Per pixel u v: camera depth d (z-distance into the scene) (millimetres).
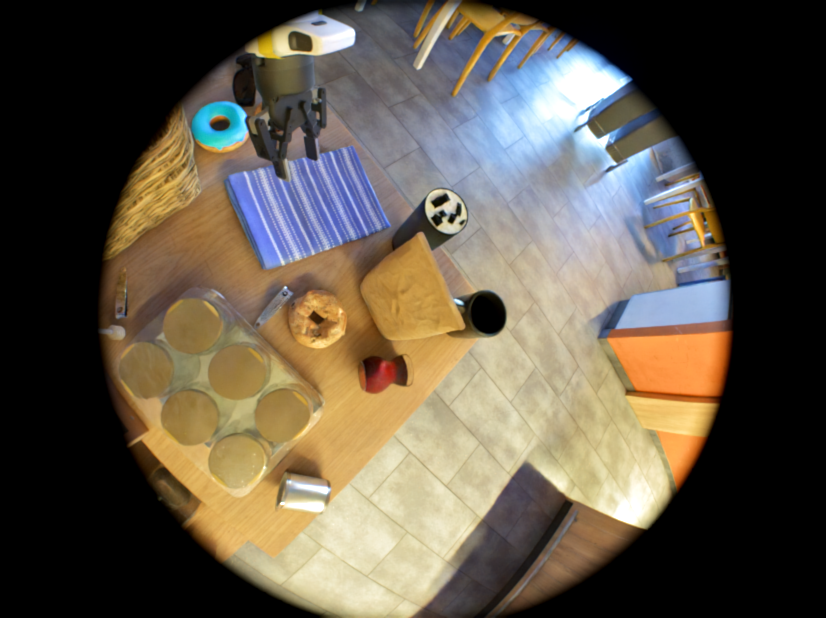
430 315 331
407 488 1328
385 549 1248
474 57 1441
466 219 402
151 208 319
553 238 1923
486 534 1470
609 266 2167
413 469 1352
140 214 306
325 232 459
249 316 413
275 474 401
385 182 527
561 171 2063
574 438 1808
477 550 1437
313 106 378
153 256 365
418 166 1554
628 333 1807
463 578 1385
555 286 1875
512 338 1678
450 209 394
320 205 463
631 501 2049
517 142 1904
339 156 479
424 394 511
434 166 1596
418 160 1558
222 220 410
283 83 281
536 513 1623
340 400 452
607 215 2249
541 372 1742
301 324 416
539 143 2003
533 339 1744
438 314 326
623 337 1814
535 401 1699
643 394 1961
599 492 1876
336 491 432
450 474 1425
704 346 1371
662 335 1571
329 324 434
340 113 1404
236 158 425
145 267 360
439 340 535
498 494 1527
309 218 453
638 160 2688
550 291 1850
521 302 1737
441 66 1723
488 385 1575
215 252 402
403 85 1582
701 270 3127
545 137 2045
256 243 408
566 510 1664
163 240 373
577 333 1916
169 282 372
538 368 1735
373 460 1282
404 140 1538
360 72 1478
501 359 1629
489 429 1547
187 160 311
